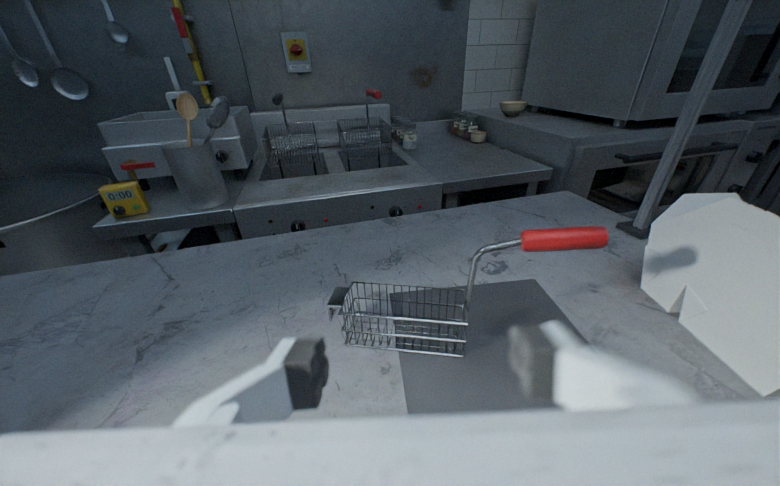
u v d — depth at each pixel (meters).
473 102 1.565
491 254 0.594
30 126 1.159
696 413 0.053
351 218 0.888
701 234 0.378
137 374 0.383
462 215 0.750
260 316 0.465
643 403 0.064
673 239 0.418
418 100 1.488
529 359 0.090
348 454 0.050
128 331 0.447
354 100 1.412
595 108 1.082
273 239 0.676
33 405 0.351
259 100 1.313
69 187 0.962
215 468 0.050
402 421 0.057
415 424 0.056
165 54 1.159
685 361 0.373
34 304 0.508
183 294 0.518
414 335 0.417
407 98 1.470
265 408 0.087
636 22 0.908
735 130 1.055
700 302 0.389
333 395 0.349
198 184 0.755
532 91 1.368
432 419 0.057
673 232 0.417
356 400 0.343
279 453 0.052
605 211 0.743
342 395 0.349
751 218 0.321
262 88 1.294
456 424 0.055
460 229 0.687
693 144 1.028
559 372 0.089
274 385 0.089
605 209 0.753
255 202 0.820
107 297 0.518
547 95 1.287
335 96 1.383
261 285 0.532
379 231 0.692
